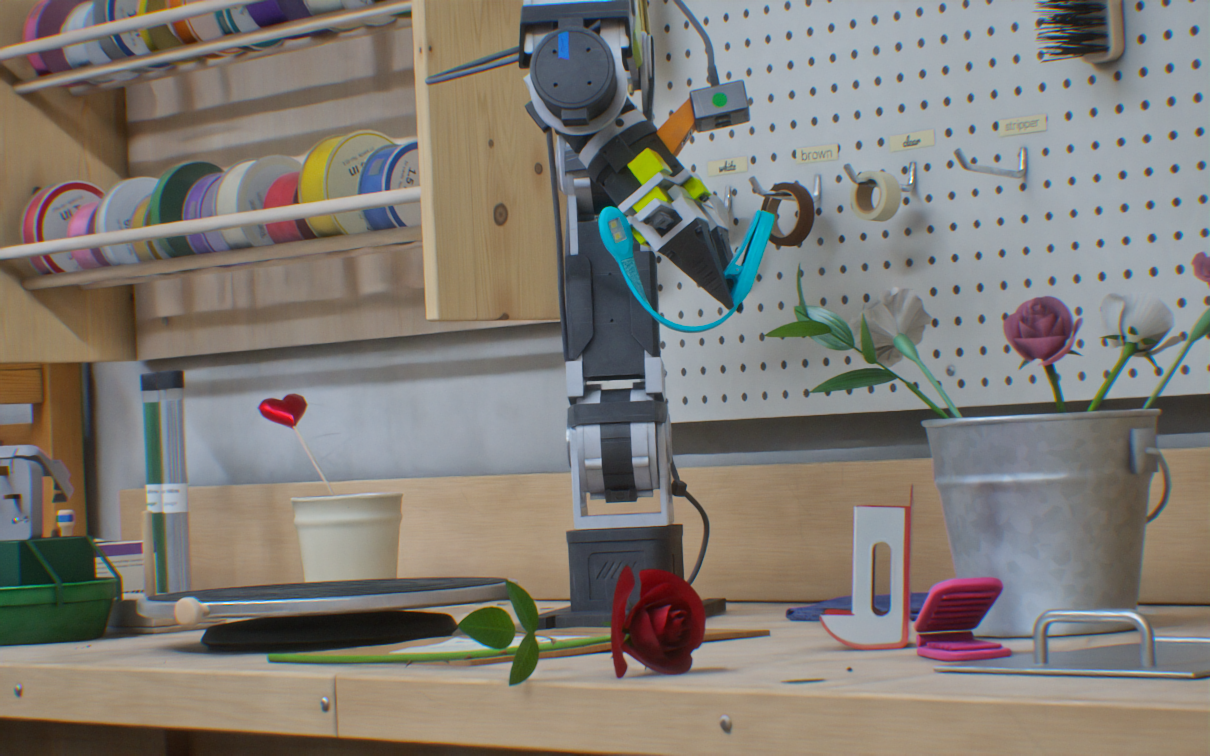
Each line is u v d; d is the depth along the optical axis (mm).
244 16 3203
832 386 2238
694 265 2379
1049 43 2559
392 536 2866
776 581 2815
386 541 2859
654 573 2028
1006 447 2183
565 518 3023
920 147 2664
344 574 2844
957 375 2639
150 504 3368
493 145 2934
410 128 3199
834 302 2742
